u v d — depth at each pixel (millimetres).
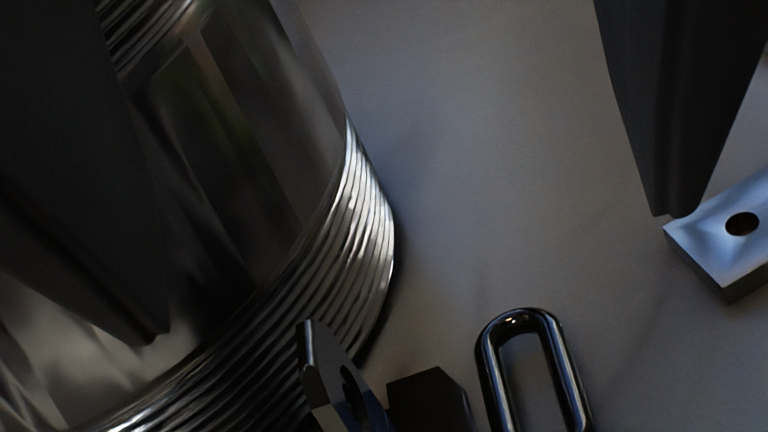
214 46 183
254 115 190
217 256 187
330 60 300
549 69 264
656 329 199
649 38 67
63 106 75
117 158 83
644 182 83
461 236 234
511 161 245
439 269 229
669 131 72
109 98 84
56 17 77
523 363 204
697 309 199
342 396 182
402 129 267
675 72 67
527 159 244
